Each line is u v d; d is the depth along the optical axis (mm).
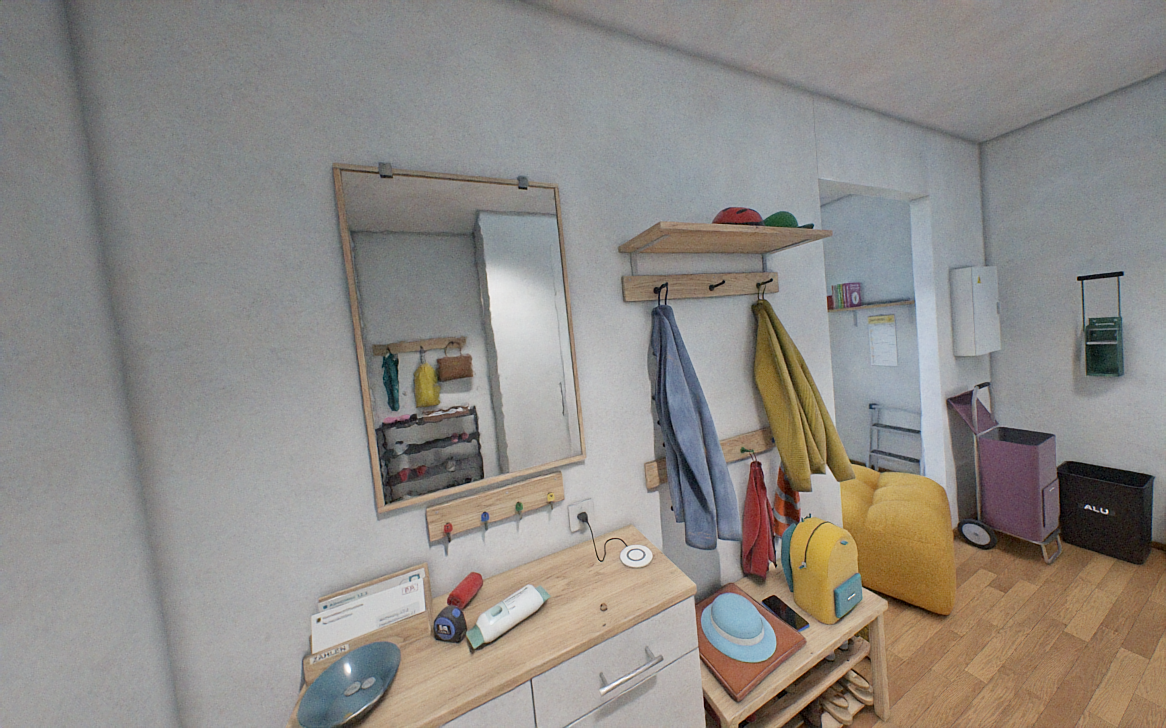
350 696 684
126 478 684
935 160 2112
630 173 1208
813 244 1624
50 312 587
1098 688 1286
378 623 799
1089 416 2077
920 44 1393
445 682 700
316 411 838
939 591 1594
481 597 927
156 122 726
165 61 731
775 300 1515
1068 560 1900
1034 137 2149
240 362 780
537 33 1070
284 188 813
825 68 1474
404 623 796
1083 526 1963
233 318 776
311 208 834
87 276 656
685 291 1283
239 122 780
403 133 916
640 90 1226
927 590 1615
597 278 1154
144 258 718
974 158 2335
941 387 2138
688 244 1171
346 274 864
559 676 741
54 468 565
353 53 870
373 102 888
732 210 1185
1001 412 2410
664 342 1150
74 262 635
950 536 1691
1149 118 1803
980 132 2201
